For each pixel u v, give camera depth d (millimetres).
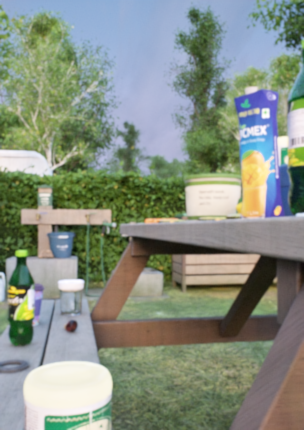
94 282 5291
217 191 1034
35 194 5107
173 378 2080
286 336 381
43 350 1036
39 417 346
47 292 4377
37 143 15406
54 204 5094
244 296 1331
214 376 2056
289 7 6434
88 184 5248
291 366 355
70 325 1174
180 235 772
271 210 534
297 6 6125
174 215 5393
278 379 360
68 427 342
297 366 354
